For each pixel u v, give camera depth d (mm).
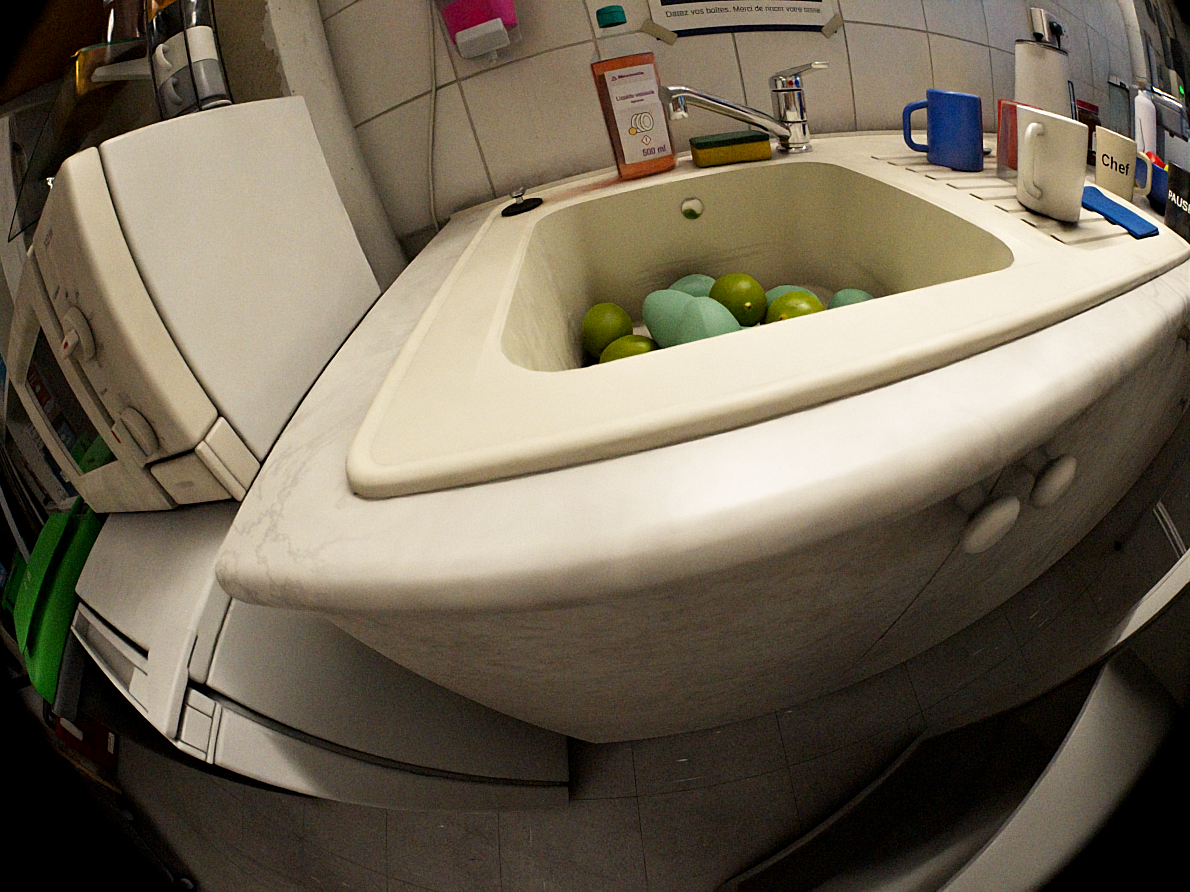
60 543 190
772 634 227
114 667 110
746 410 142
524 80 502
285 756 149
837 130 557
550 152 567
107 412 157
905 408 128
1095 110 293
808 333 170
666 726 456
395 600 124
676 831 459
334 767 184
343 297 384
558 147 564
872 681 601
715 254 505
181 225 176
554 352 359
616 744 645
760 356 166
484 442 163
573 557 120
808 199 463
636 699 307
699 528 118
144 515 239
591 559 119
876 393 138
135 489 196
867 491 112
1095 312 123
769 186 462
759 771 529
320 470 179
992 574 292
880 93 514
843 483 115
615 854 431
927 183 307
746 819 448
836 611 222
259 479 184
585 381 180
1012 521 128
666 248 499
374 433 186
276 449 205
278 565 132
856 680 495
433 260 431
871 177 353
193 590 161
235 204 233
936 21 414
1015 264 175
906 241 325
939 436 114
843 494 113
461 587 122
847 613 230
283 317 289
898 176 334
